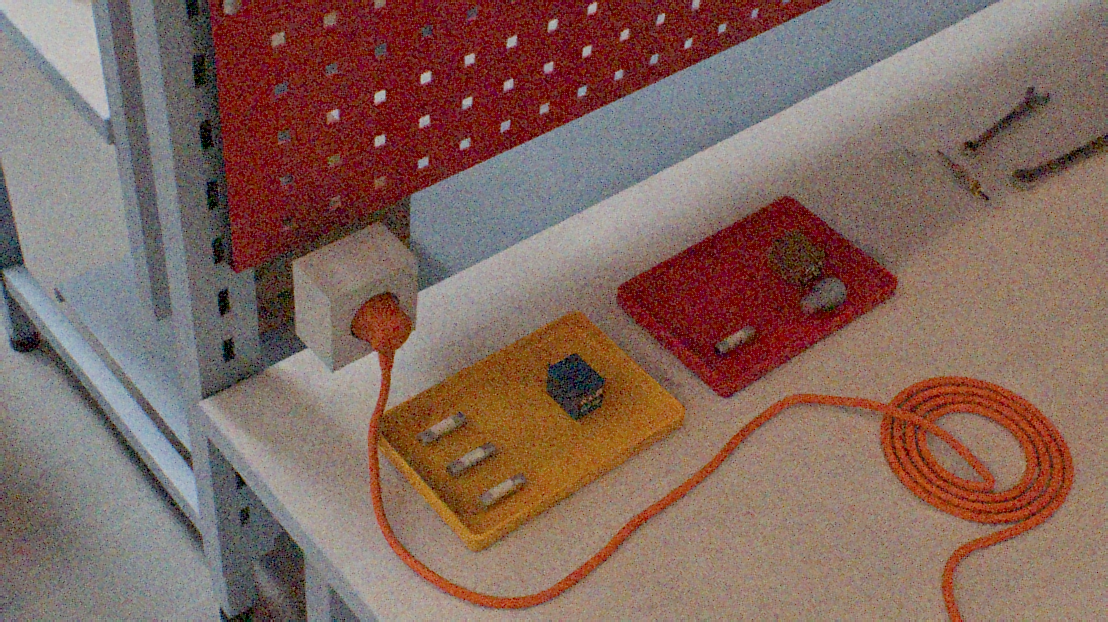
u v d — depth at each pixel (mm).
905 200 1346
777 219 1308
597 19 1133
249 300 1085
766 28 1296
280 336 2110
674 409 1136
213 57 927
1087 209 1359
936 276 1280
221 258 1082
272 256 1053
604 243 1272
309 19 942
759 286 1248
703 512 1084
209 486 1198
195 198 989
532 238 1268
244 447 1088
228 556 1265
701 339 1200
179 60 911
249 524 1257
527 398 1140
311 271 1026
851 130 1409
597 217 1294
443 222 2303
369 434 1077
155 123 952
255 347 1122
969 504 1103
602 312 1215
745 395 1166
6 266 2183
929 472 1120
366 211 1091
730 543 1067
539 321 1202
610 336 1197
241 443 1090
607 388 1154
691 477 1098
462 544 1046
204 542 1279
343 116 1015
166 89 918
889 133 1411
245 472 1093
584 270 1247
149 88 934
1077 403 1192
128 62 1263
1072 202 1364
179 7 887
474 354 1171
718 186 1336
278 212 1030
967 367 1209
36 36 1395
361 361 1155
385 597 1011
